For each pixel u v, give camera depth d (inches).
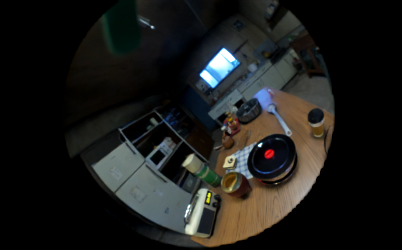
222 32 75.56
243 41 72.46
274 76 58.47
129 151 33.57
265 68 59.35
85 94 28.47
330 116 4.27
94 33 13.40
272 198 5.80
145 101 90.44
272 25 40.57
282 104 17.84
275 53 52.87
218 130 122.90
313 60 20.52
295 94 41.67
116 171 23.62
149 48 50.45
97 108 44.26
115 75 43.33
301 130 9.01
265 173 7.37
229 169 17.39
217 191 13.99
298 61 36.69
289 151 6.65
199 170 14.86
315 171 3.36
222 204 10.37
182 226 21.04
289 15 18.29
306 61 27.12
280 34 41.79
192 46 88.83
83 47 12.95
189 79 111.50
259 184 9.21
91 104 36.82
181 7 34.51
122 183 22.19
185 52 90.28
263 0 22.84
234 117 40.45
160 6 26.35
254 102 29.70
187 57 100.88
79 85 21.63
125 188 21.58
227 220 6.90
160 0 22.58
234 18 63.13
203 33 78.41
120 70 44.32
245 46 74.11
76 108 25.13
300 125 9.71
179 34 58.90
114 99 57.36
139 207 19.30
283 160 6.72
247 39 69.85
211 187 16.14
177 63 98.62
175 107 97.44
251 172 9.14
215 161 68.33
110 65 34.62
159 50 59.90
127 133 51.84
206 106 123.37
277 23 33.92
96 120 42.42
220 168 20.06
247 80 69.46
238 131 27.48
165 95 120.96
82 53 14.27
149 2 20.32
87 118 36.67
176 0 27.46
